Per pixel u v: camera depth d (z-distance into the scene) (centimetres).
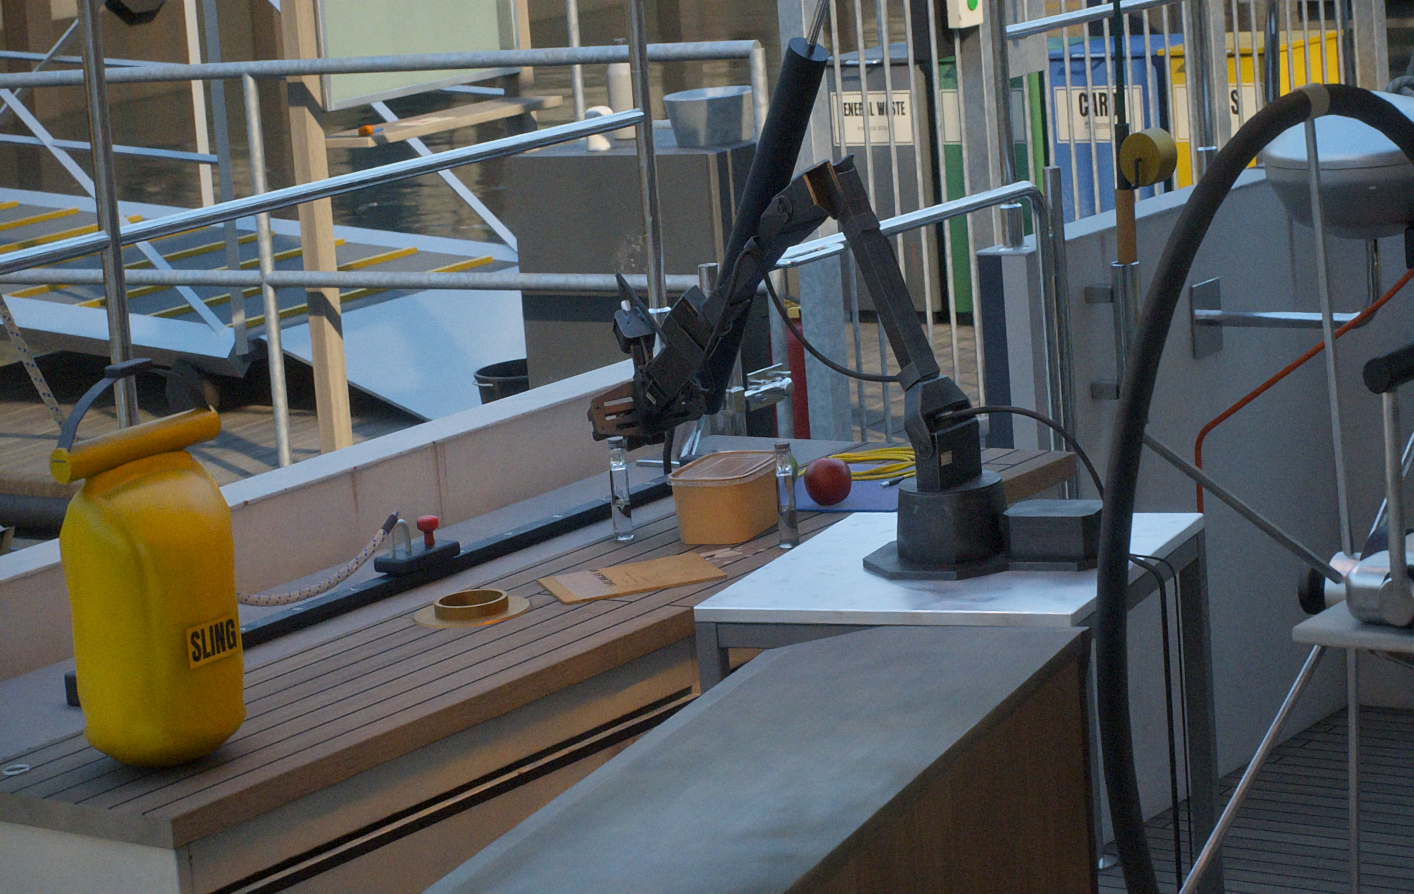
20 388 1284.8
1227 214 667.4
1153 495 649.2
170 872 369.1
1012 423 620.9
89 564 374.7
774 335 916.1
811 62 488.9
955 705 318.4
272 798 376.2
